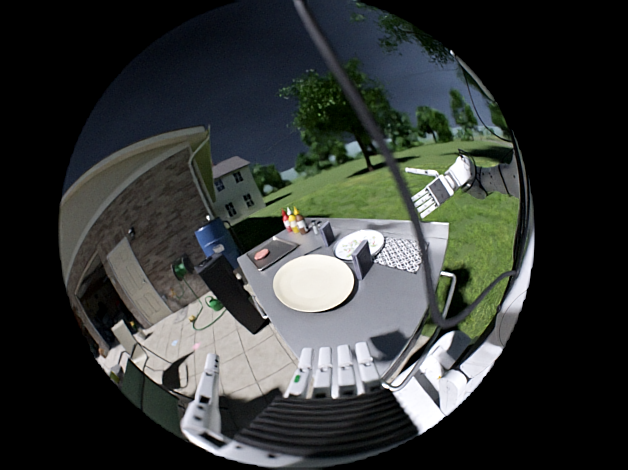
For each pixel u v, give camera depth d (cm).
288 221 113.7
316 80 681.2
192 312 217.7
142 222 194.7
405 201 5.2
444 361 24.8
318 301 40.2
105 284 375.3
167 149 204.3
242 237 657.2
